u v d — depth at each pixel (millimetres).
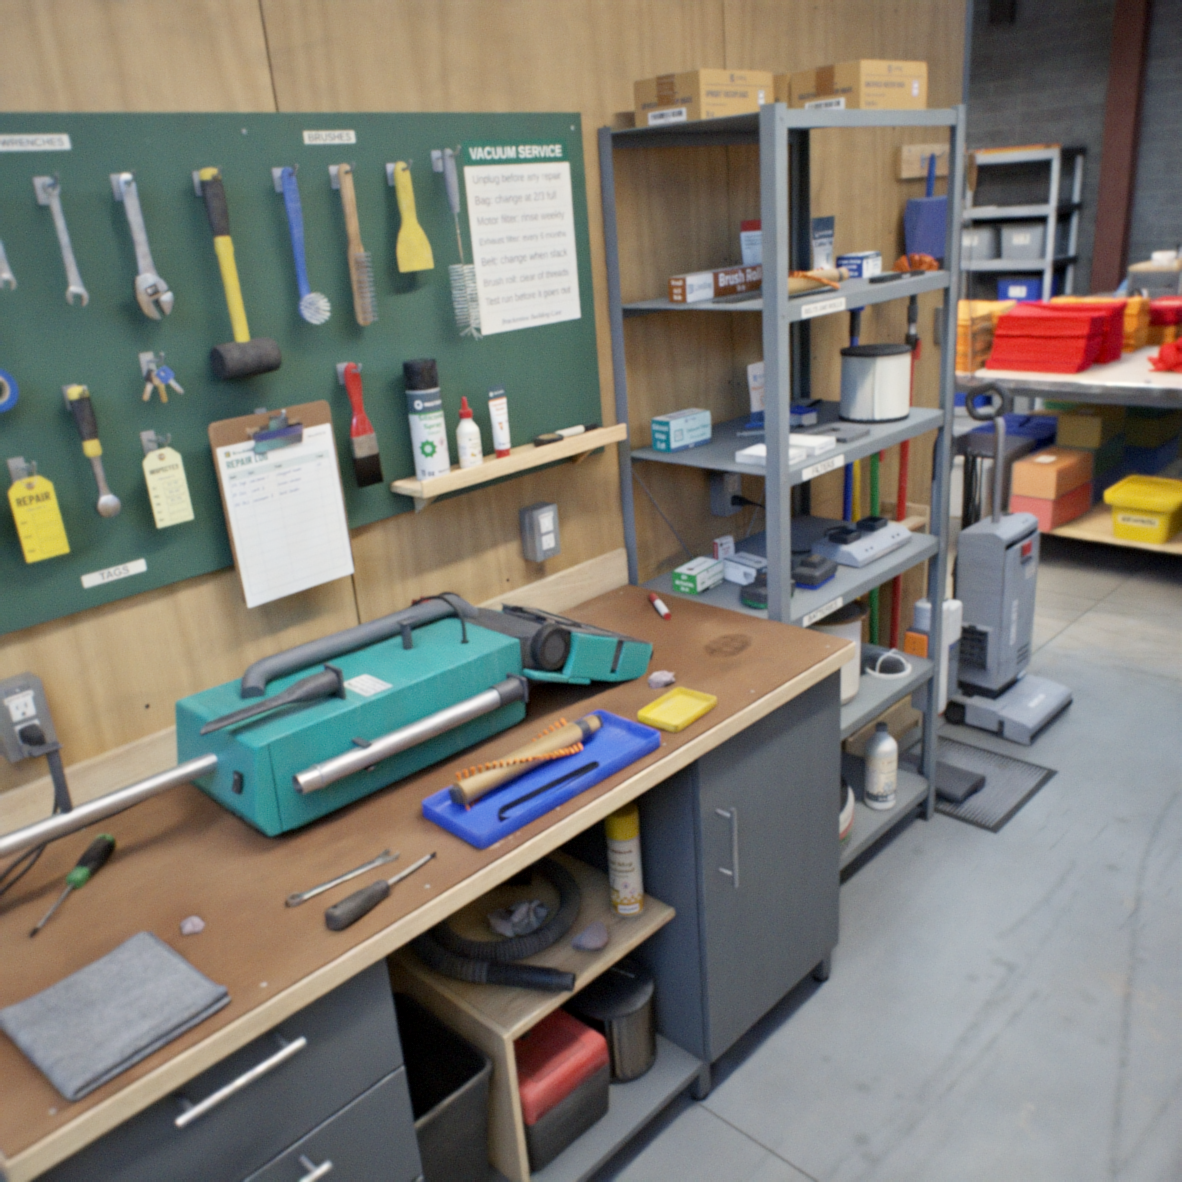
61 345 1574
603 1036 2096
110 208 1586
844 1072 2246
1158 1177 1960
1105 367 4666
